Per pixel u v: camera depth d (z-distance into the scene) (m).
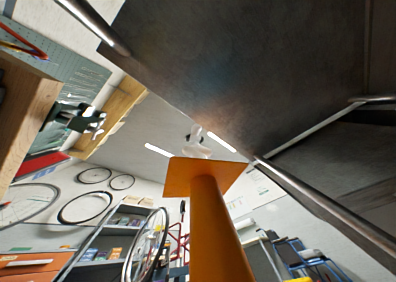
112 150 2.098
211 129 0.345
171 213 2.387
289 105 0.337
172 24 0.195
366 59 0.287
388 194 0.326
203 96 0.279
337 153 0.337
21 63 0.191
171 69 0.234
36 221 1.228
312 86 0.311
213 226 0.205
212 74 0.253
